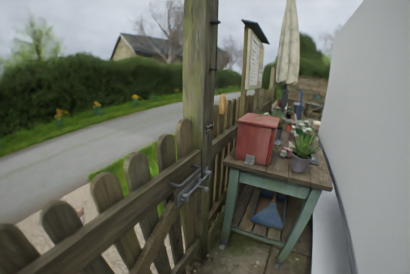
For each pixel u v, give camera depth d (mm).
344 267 742
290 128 1467
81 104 5407
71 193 1719
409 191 239
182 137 606
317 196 759
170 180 543
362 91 597
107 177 351
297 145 801
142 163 450
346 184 641
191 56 581
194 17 514
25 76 3398
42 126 4145
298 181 754
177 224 709
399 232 233
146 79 8271
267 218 1078
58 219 248
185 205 741
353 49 699
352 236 445
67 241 254
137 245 483
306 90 7376
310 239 1229
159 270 638
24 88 3413
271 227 1091
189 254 848
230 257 1136
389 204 304
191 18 520
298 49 1497
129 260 455
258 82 1425
